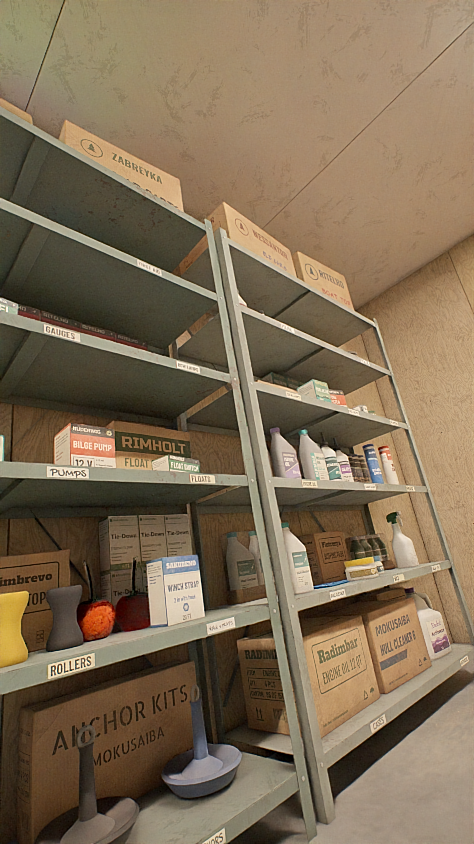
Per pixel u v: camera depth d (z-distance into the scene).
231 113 1.742
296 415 1.761
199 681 1.292
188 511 1.504
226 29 1.473
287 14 1.461
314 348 1.887
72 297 1.321
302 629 1.356
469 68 1.726
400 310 2.984
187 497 1.347
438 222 2.526
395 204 2.341
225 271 1.521
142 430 1.269
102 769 0.936
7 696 0.967
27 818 0.840
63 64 1.492
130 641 0.813
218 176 2.003
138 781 0.980
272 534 1.199
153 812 0.895
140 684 1.063
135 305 1.407
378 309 3.120
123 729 0.994
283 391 1.487
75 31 1.411
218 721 1.273
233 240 1.667
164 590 1.004
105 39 1.444
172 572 1.040
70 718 0.933
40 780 0.858
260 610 1.060
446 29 1.581
